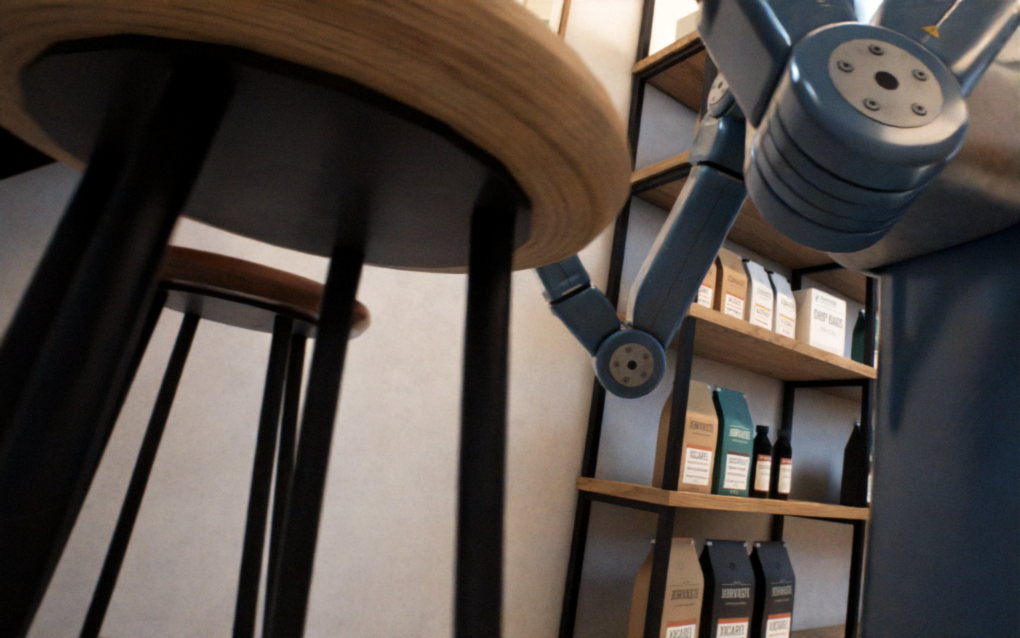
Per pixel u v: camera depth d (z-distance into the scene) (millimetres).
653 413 1732
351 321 406
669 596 1353
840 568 2176
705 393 1526
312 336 842
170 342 1079
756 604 1542
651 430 1721
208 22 191
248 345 1159
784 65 388
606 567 1579
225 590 1077
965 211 680
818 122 342
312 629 1155
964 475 688
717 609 1433
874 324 1889
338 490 1223
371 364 1296
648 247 1795
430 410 1360
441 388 1381
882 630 738
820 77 350
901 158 332
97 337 175
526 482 1476
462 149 247
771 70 396
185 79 206
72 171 1015
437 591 1314
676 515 1739
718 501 1383
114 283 180
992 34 401
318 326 397
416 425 1337
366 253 407
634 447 1679
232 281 634
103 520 983
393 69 207
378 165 270
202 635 1044
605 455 1620
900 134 336
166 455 1052
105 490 991
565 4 1699
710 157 1000
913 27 394
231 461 1115
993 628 614
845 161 345
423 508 1322
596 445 1568
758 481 1580
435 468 1349
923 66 363
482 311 296
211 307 732
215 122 214
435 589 1312
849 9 403
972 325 724
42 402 164
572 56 232
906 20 396
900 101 347
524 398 1501
